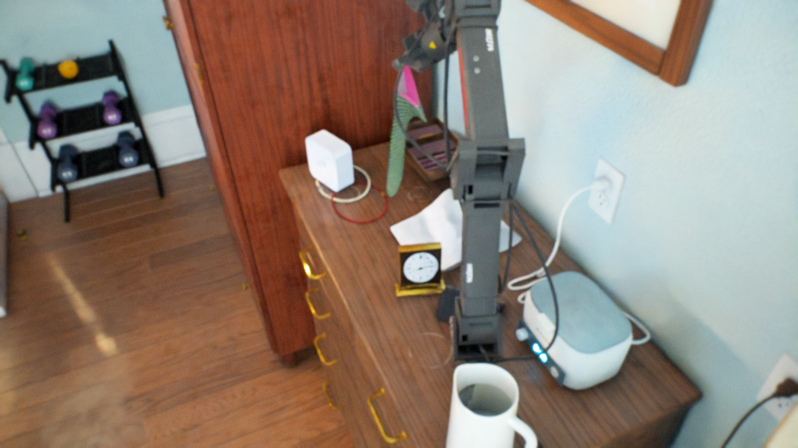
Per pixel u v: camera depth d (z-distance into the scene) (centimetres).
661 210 97.8
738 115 79.2
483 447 80.9
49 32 257.8
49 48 261.5
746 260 84.8
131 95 280.2
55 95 274.2
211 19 128.4
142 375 212.5
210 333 226.5
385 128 165.0
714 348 95.5
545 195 129.5
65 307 238.5
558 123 117.5
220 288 244.6
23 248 266.5
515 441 91.2
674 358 105.3
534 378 99.9
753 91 76.2
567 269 119.4
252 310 235.0
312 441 191.4
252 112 145.6
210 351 220.0
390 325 109.4
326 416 198.2
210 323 230.4
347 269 120.9
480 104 76.1
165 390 207.4
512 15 121.6
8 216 284.5
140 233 272.5
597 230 115.6
